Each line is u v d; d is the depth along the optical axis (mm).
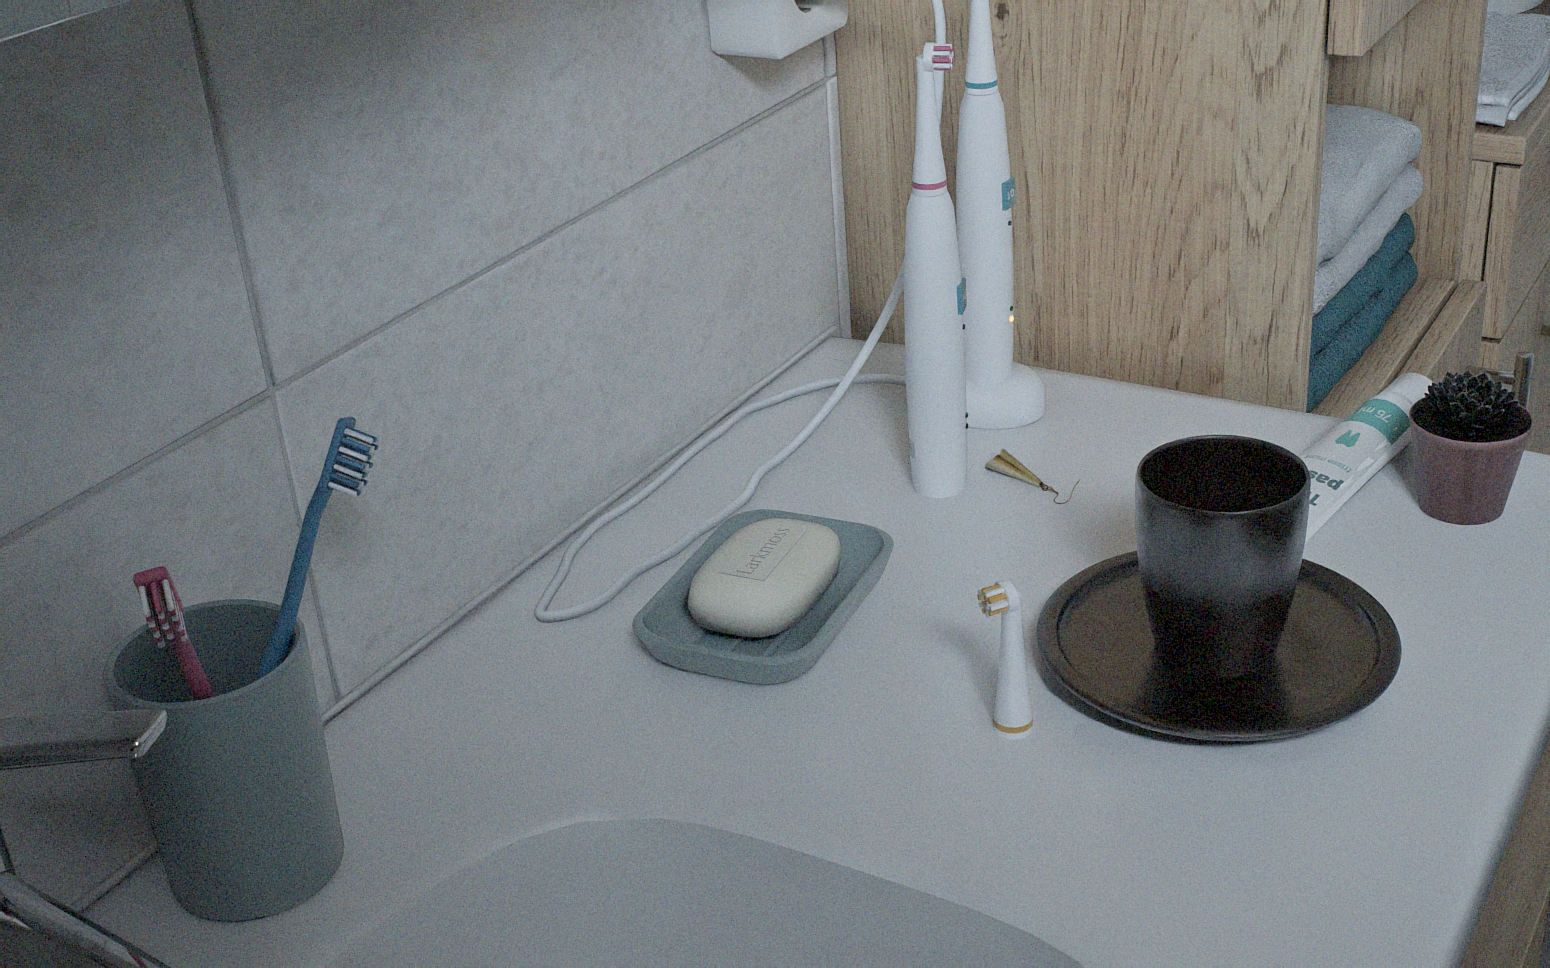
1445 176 1322
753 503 963
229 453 741
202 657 719
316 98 746
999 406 1008
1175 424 1007
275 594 778
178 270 702
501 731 799
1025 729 766
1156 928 663
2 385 645
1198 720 749
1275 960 645
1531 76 1425
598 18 894
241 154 718
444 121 813
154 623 591
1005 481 964
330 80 751
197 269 710
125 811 729
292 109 736
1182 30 978
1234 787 730
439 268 828
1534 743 746
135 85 670
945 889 692
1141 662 792
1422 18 1284
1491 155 1390
